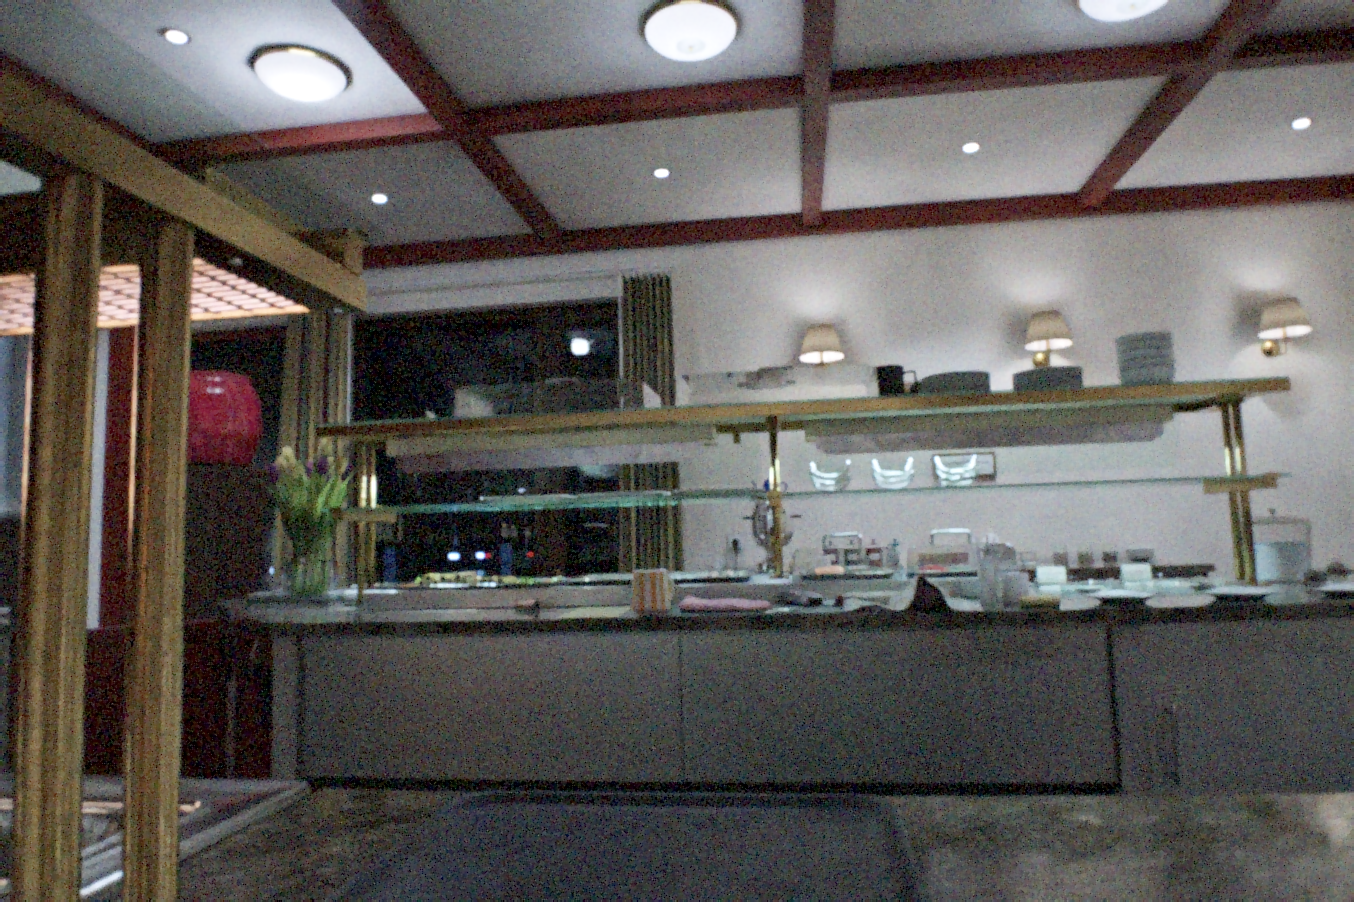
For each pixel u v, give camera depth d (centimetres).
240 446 378.3
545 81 339.7
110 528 353.3
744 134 390.5
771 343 489.5
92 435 43.1
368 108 355.7
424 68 317.0
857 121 380.8
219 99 343.3
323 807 73.1
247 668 236.5
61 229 42.3
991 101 365.4
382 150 394.5
